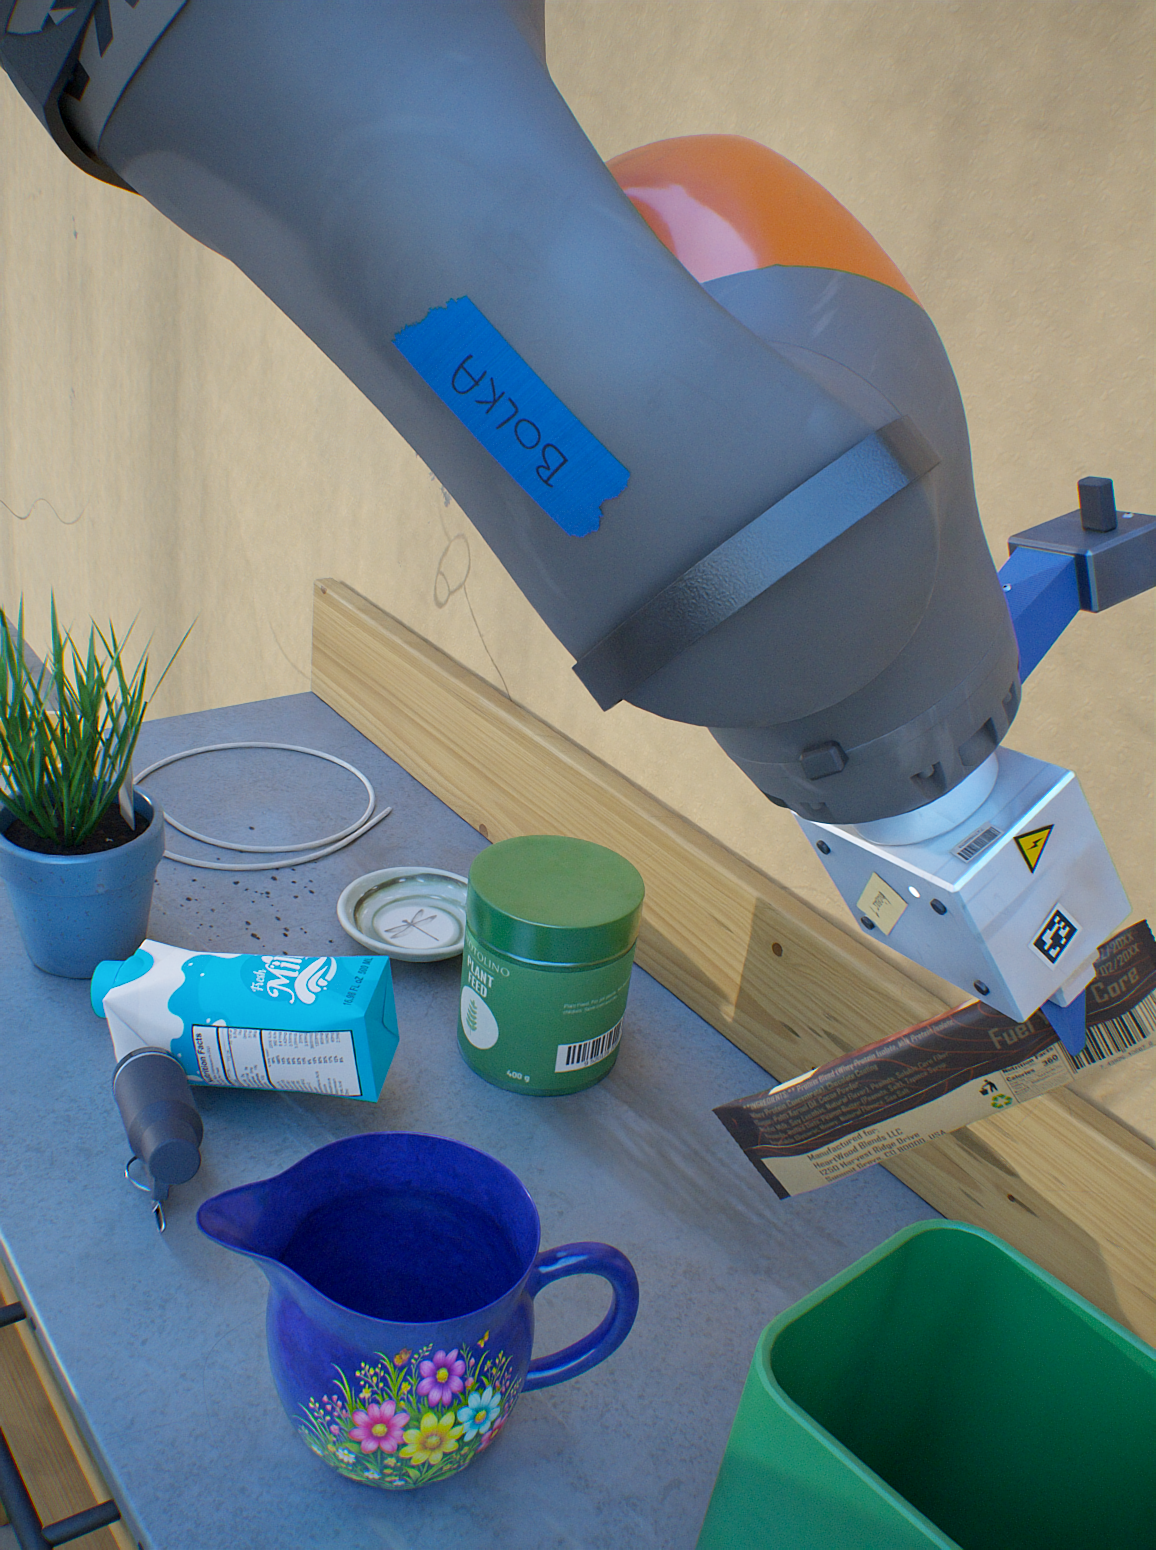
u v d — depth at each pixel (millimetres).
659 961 813
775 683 338
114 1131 654
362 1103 696
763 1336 350
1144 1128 575
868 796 405
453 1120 692
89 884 717
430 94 281
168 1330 550
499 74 283
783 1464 334
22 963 767
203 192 311
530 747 884
